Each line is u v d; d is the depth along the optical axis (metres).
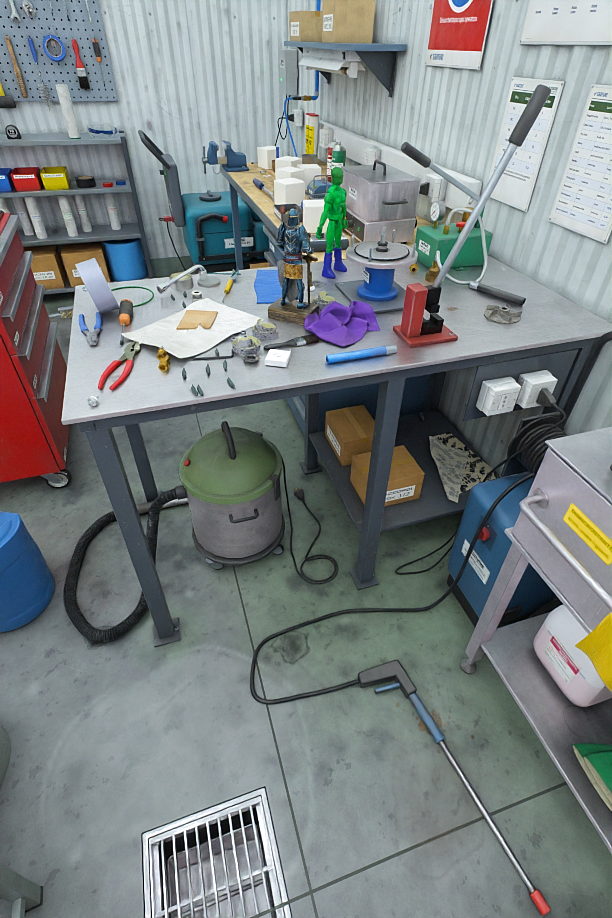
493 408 1.243
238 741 1.309
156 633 1.534
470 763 1.277
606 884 1.106
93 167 3.257
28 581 1.493
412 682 1.433
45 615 1.588
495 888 1.096
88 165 3.237
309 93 2.992
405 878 1.105
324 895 1.082
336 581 1.696
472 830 1.172
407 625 1.571
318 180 2.295
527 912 1.069
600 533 0.836
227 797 1.215
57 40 2.806
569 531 0.904
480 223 1.488
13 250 1.828
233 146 3.419
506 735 1.329
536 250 1.493
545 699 1.233
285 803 1.206
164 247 3.685
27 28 2.767
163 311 1.313
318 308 1.290
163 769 1.259
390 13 1.999
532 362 1.255
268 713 1.363
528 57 1.398
